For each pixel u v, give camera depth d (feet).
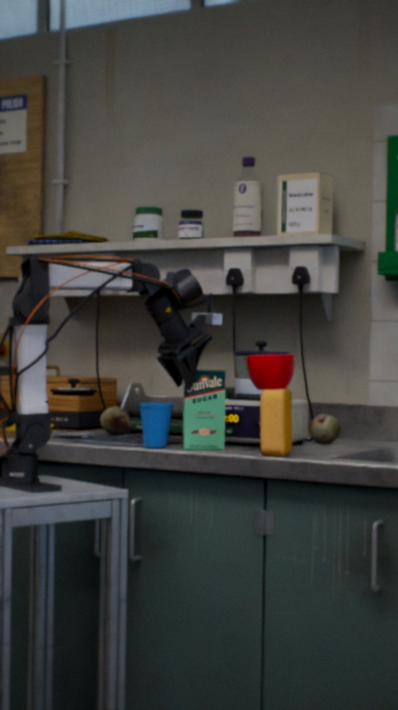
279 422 7.512
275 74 9.725
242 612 7.683
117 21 10.879
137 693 8.105
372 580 7.083
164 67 10.285
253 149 9.829
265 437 7.528
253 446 8.457
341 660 7.322
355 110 9.357
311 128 9.555
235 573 7.711
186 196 10.165
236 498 7.709
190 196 10.145
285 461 7.417
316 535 7.412
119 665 7.563
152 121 10.348
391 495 7.155
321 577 7.393
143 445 8.290
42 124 10.914
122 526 7.558
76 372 10.767
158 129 10.315
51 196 10.921
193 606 7.876
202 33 10.087
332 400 9.452
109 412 9.322
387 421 9.148
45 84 10.961
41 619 8.208
